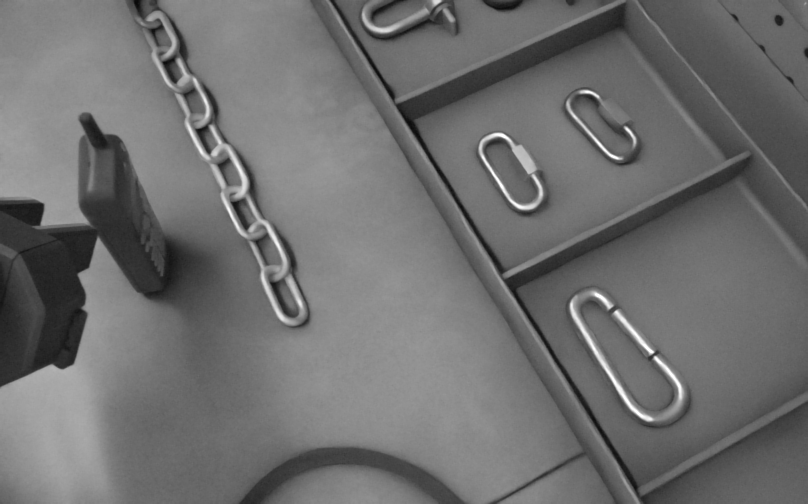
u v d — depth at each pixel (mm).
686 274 462
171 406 441
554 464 424
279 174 500
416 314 460
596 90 505
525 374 444
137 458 429
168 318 462
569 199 483
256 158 505
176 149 509
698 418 428
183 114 520
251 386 444
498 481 421
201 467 427
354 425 434
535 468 423
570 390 405
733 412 429
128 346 455
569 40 519
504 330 455
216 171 496
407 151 487
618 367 440
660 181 487
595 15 509
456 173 492
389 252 476
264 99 523
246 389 444
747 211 478
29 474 427
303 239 481
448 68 525
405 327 457
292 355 451
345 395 441
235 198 486
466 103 513
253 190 495
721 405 430
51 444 433
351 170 500
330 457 420
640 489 389
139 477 425
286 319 449
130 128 516
